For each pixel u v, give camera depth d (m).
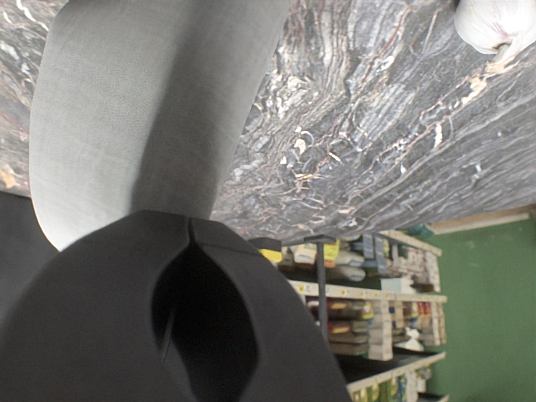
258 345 0.062
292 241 0.839
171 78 0.120
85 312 0.055
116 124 0.118
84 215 0.126
